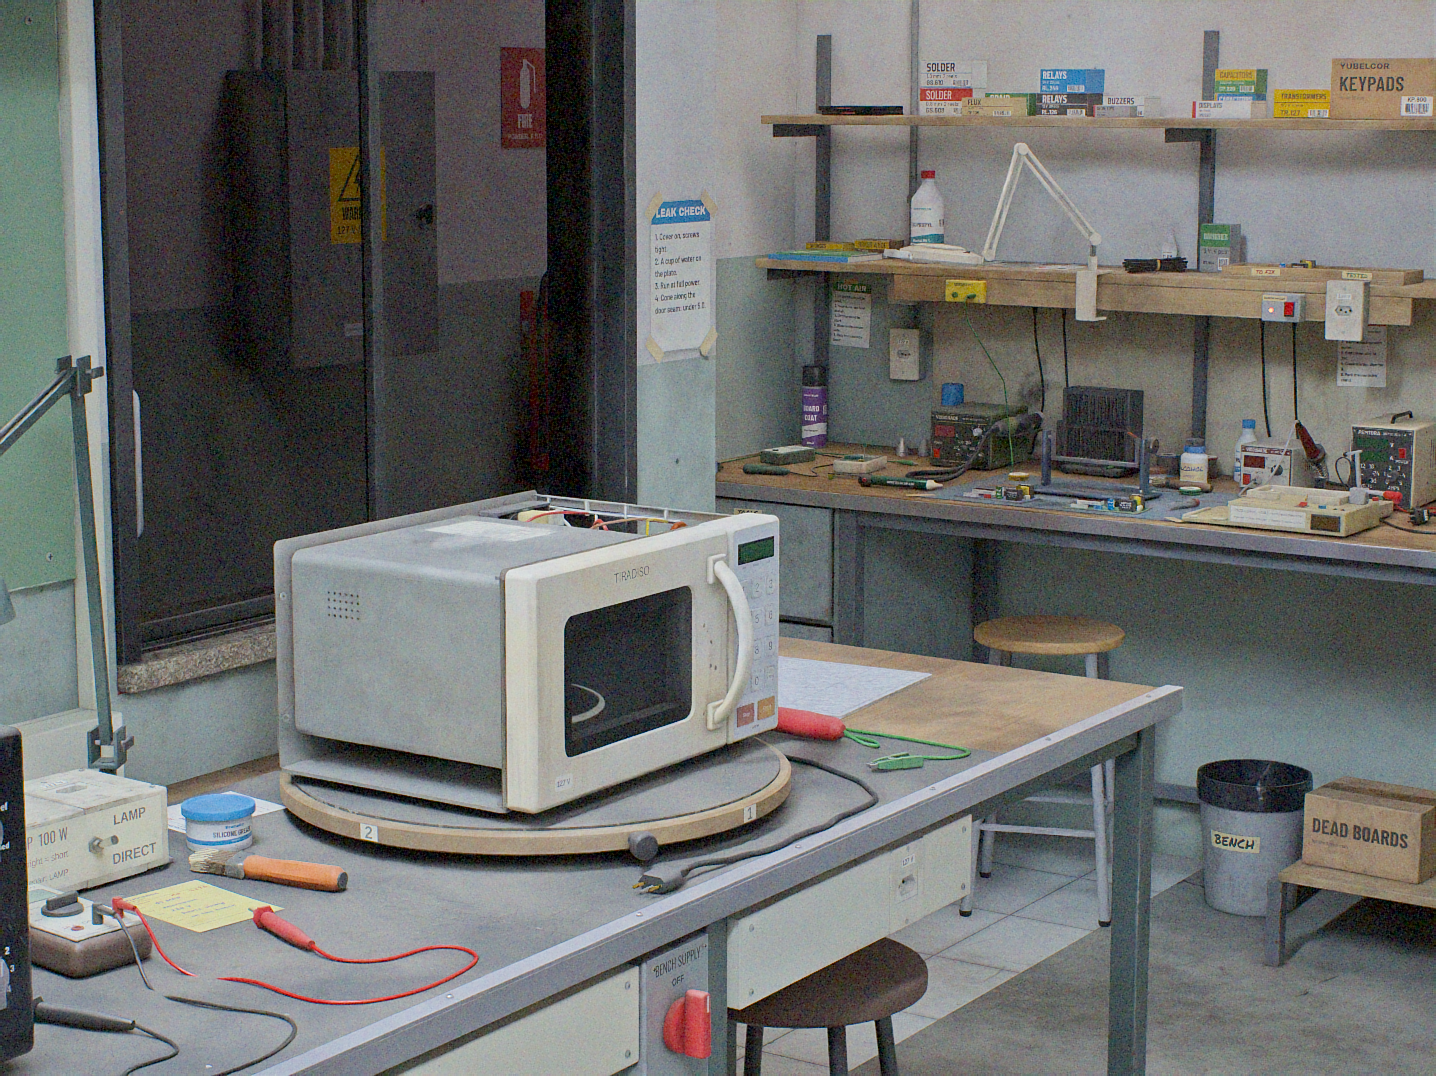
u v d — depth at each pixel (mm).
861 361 6314
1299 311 5373
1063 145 5952
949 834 3102
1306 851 5292
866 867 2949
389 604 2803
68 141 2853
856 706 3463
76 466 2753
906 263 5960
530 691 2691
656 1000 2622
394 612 2801
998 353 6097
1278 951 5258
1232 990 5130
